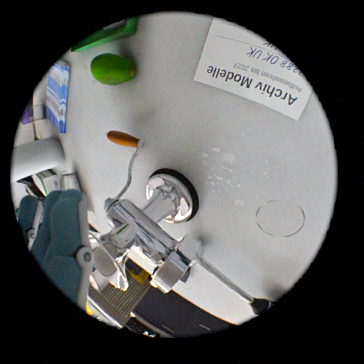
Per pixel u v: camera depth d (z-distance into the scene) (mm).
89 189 512
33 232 68
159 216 240
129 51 235
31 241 66
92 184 484
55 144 501
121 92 278
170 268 165
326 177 155
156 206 244
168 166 283
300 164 169
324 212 167
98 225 595
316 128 146
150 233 199
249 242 249
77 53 306
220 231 274
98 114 339
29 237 65
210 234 290
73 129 429
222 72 174
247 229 242
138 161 322
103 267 195
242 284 294
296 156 169
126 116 294
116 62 212
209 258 317
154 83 235
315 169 161
